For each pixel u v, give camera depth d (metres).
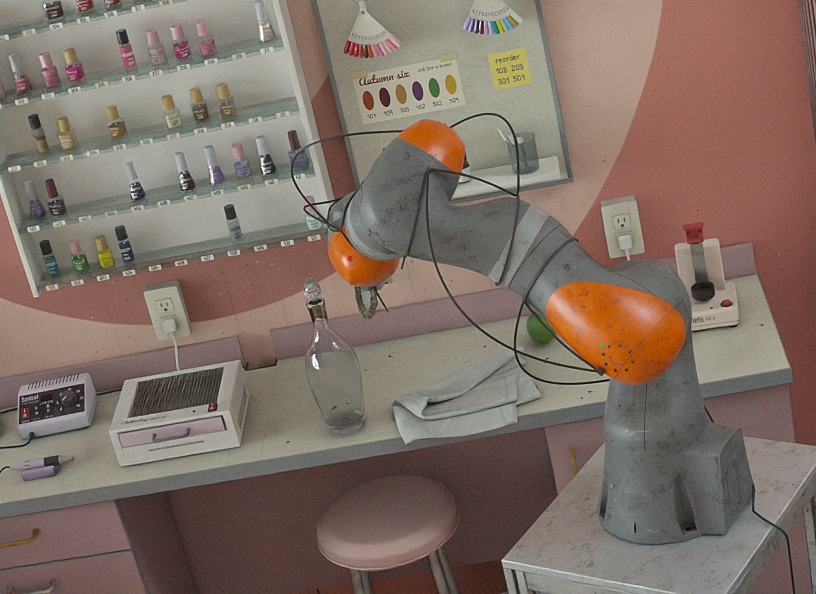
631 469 2.917
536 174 3.572
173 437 3.498
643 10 3.515
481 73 3.565
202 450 3.545
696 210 3.699
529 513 3.941
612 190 3.684
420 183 2.832
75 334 3.856
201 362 3.852
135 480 3.513
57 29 3.540
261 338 3.850
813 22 3.429
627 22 3.526
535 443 3.863
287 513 3.955
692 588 2.803
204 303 3.817
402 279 3.782
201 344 3.834
